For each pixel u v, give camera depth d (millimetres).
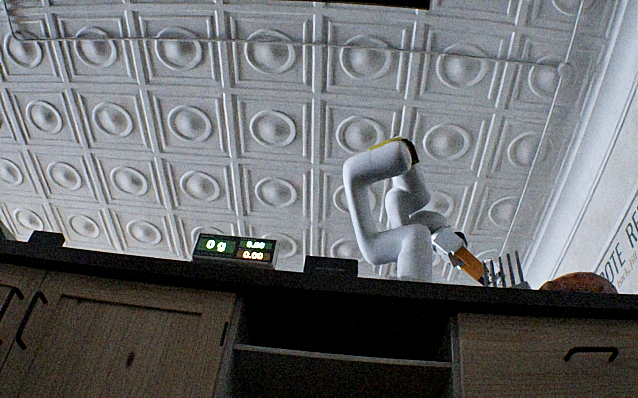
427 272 1193
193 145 3951
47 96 3758
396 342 1108
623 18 2866
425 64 3304
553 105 3359
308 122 3710
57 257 1053
